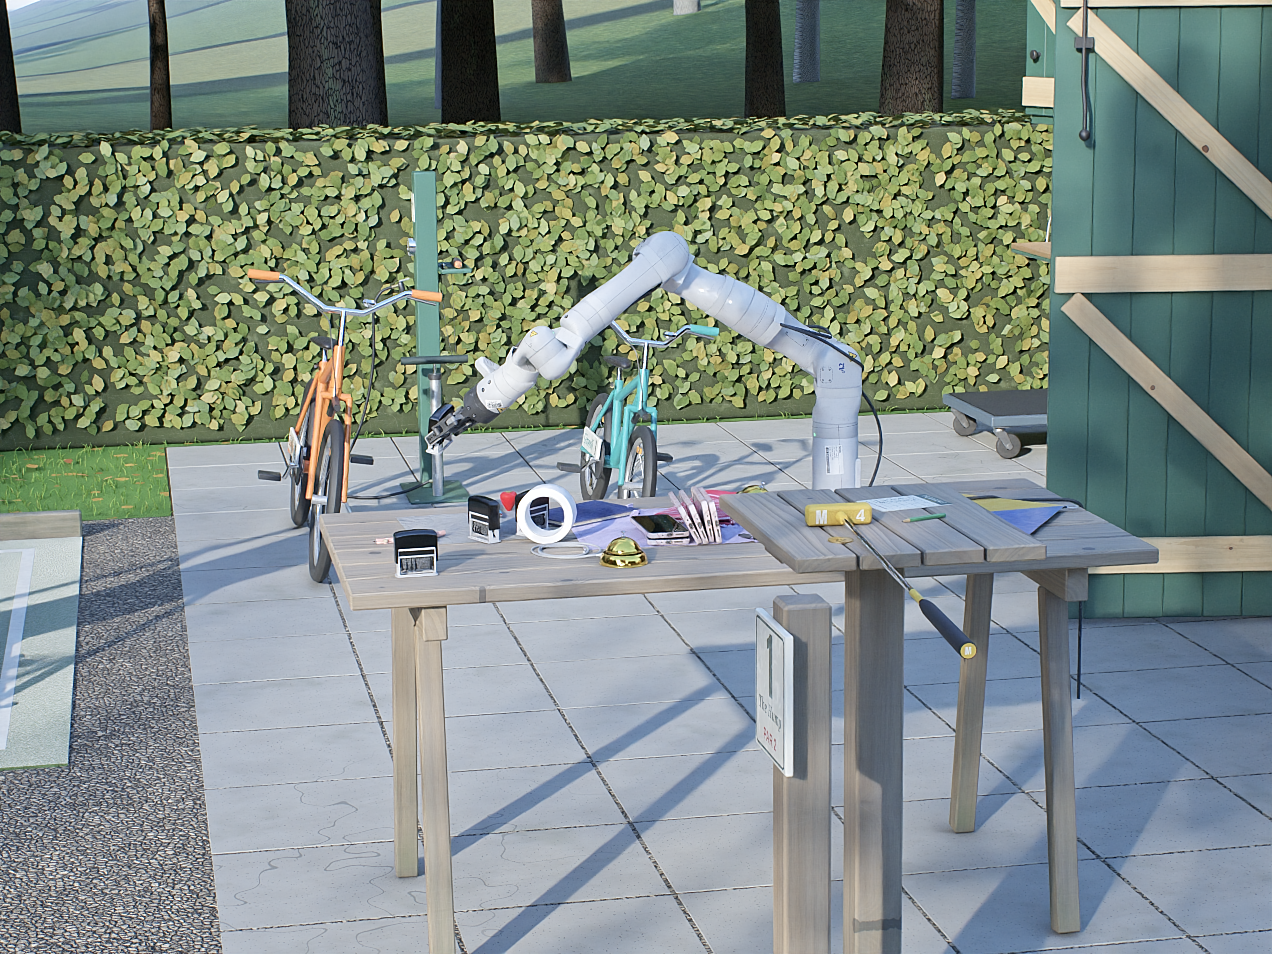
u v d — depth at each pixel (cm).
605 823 551.2
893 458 974.4
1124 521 712.9
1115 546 469.6
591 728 621.9
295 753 604.5
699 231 1049.2
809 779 353.4
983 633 525.1
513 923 492.6
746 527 404.9
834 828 546.0
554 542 478.4
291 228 1014.3
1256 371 705.8
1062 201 695.3
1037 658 682.2
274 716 635.6
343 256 1021.1
